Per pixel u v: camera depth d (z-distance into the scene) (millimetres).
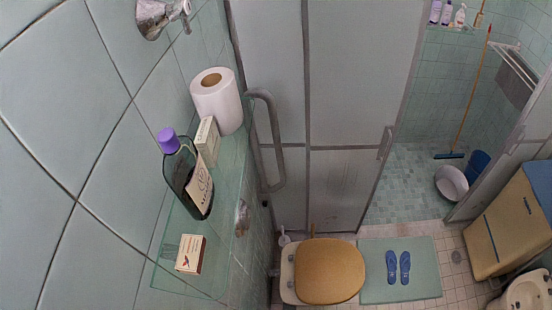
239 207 779
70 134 192
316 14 676
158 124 362
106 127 246
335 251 1299
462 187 1756
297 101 956
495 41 1310
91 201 217
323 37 729
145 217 317
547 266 902
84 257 196
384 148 1063
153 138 348
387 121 953
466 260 1421
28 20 129
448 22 1256
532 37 1041
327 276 1215
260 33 761
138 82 307
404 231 1694
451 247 1522
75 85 196
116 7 246
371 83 832
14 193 125
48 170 163
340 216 1590
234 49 802
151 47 335
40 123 154
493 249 1149
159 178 362
